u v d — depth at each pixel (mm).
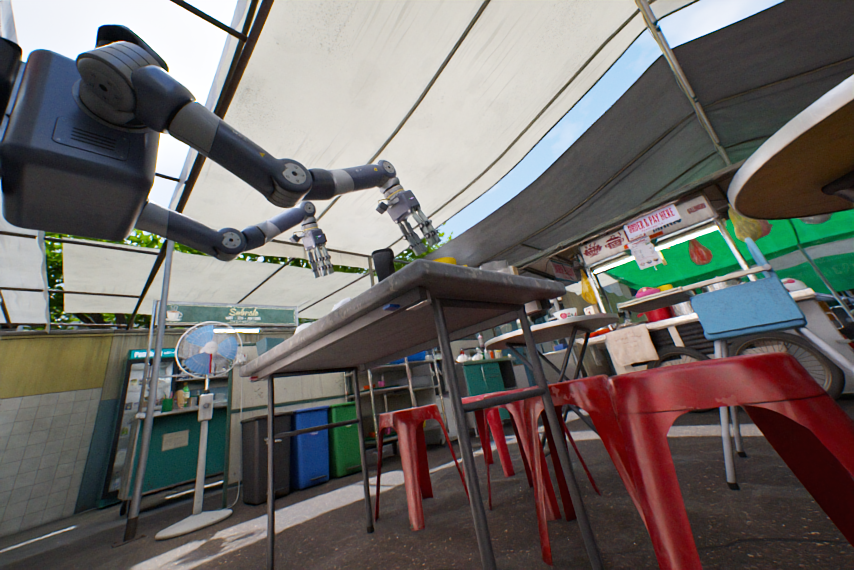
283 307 4880
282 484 2657
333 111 2552
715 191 3527
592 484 1501
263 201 3284
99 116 686
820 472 660
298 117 2527
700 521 1109
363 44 2233
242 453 2803
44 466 4627
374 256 939
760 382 526
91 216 753
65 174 638
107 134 686
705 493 1313
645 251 3661
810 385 527
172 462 3545
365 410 3744
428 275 710
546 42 2658
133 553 2031
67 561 2262
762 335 2809
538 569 972
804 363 2907
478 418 2457
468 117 2971
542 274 5116
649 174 4715
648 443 571
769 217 786
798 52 3136
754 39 2986
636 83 3320
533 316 10715
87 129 668
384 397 3897
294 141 2709
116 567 1854
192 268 4301
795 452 680
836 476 642
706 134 4456
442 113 2858
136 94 650
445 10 2247
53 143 626
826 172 616
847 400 2787
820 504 667
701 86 3595
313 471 2829
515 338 2024
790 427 677
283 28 2034
